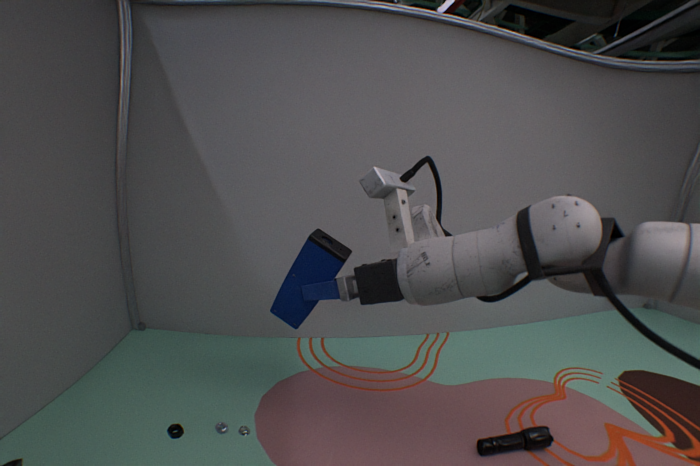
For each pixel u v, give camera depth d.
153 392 0.536
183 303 0.788
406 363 0.742
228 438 0.458
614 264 0.249
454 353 0.785
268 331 0.832
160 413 0.484
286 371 0.685
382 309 0.862
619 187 0.910
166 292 0.776
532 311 0.940
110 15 0.591
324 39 0.713
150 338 0.736
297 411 0.554
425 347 0.819
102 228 0.633
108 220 0.659
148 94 0.676
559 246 0.245
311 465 0.423
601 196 0.904
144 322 0.782
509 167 0.836
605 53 3.194
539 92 0.807
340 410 0.566
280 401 0.579
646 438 0.471
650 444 0.462
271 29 0.690
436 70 0.761
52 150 0.470
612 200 0.914
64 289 0.504
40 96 0.449
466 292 0.320
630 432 0.477
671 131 0.898
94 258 0.601
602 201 0.908
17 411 0.440
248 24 0.679
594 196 0.899
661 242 0.201
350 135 0.767
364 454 0.453
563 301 0.955
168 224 0.746
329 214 0.796
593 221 0.234
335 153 0.770
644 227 0.216
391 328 0.876
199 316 0.800
